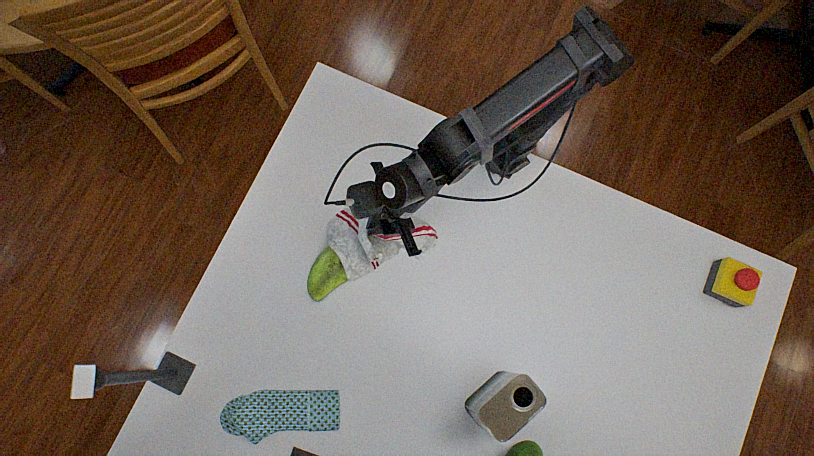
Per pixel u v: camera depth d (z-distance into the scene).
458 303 1.092
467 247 1.116
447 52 2.198
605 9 2.244
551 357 1.073
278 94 2.056
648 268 1.110
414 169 0.795
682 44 2.215
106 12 1.269
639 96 2.166
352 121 1.170
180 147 2.106
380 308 1.089
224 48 1.742
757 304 1.098
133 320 1.970
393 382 1.060
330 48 2.197
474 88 2.167
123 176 2.080
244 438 1.037
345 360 1.068
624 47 0.806
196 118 2.131
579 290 1.100
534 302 1.094
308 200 1.133
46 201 2.057
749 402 1.059
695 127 2.142
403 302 1.092
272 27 2.214
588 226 1.127
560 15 2.237
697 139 2.132
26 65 2.170
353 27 2.217
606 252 1.116
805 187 2.095
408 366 1.067
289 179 1.142
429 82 2.171
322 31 2.212
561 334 1.082
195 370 1.061
